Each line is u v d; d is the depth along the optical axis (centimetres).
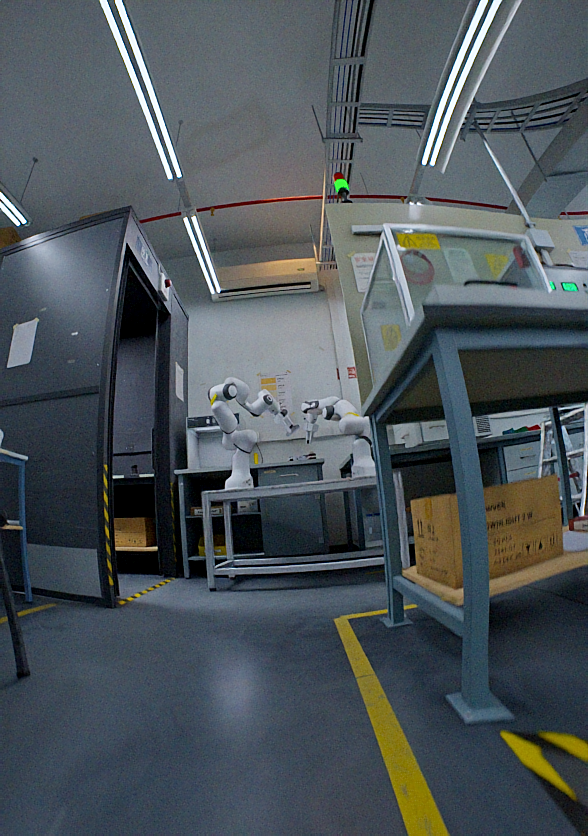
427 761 40.5
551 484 81.7
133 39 125.6
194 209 244.9
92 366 182.8
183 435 317.7
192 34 164.9
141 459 331.1
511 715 46.1
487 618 53.0
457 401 63.5
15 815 41.0
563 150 180.8
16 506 165.7
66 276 200.6
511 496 81.5
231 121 223.0
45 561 157.7
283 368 346.3
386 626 110.6
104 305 192.1
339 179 165.8
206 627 128.2
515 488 82.0
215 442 325.8
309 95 203.8
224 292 351.9
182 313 343.3
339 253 152.8
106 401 178.3
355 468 218.2
